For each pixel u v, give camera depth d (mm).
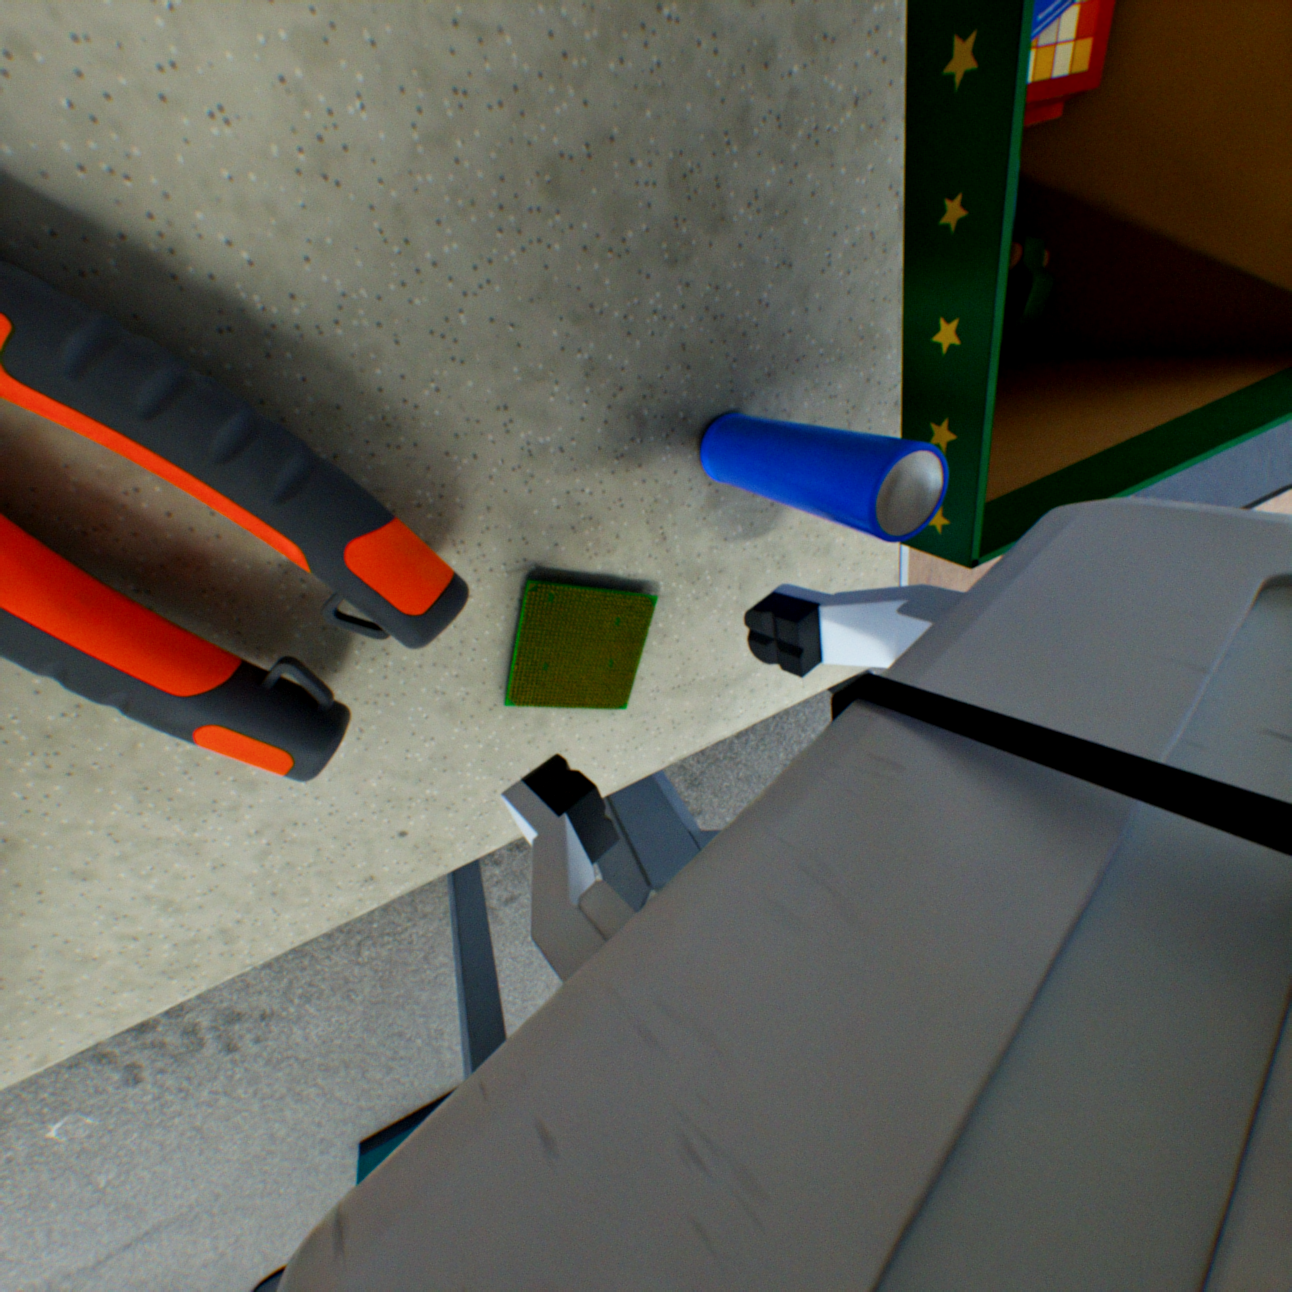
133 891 152
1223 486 1695
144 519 115
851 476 99
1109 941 59
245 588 127
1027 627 96
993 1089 52
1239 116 573
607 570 157
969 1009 55
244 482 96
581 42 105
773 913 67
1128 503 119
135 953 161
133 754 135
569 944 79
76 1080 1221
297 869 167
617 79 109
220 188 97
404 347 117
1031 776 73
